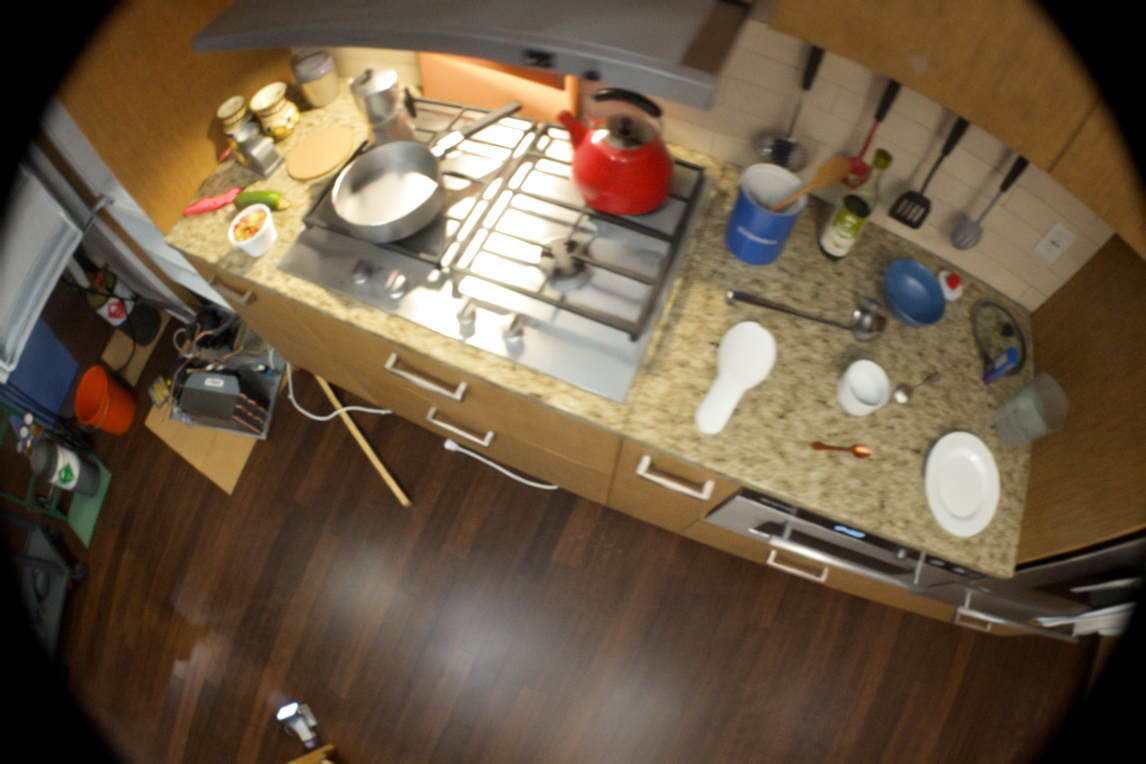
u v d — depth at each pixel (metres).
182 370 1.738
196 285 1.757
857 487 0.839
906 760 1.327
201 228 1.083
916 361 0.924
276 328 1.416
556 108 1.095
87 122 0.676
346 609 1.610
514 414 1.115
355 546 1.692
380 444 1.826
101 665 1.411
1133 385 0.535
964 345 0.936
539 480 1.778
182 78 0.893
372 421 1.857
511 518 1.732
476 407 1.197
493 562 1.679
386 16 0.496
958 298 0.979
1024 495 0.811
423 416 1.571
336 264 1.013
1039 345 0.910
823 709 1.451
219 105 1.064
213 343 1.866
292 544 1.688
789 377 0.915
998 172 0.740
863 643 1.531
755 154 1.046
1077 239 0.719
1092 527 0.560
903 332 0.947
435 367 1.050
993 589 0.904
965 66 0.408
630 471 1.148
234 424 1.706
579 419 0.912
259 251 1.023
